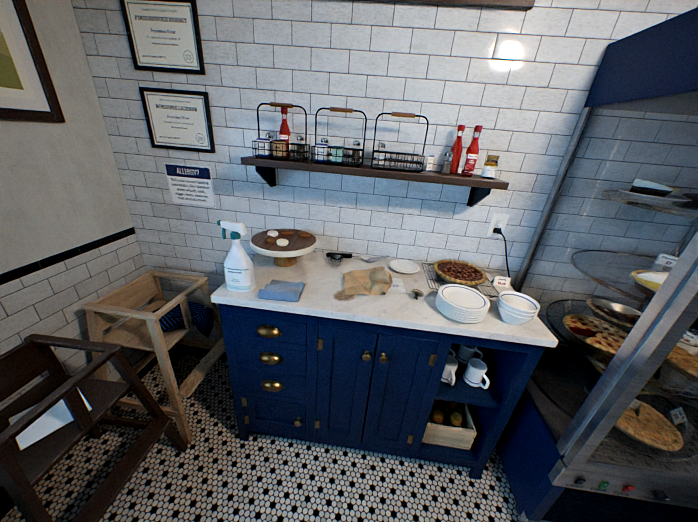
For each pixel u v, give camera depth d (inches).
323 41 40.62
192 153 49.78
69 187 44.72
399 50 40.08
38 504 28.82
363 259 52.64
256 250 43.45
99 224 50.35
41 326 43.06
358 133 45.35
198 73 43.72
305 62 41.97
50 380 39.89
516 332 35.92
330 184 49.40
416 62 40.46
